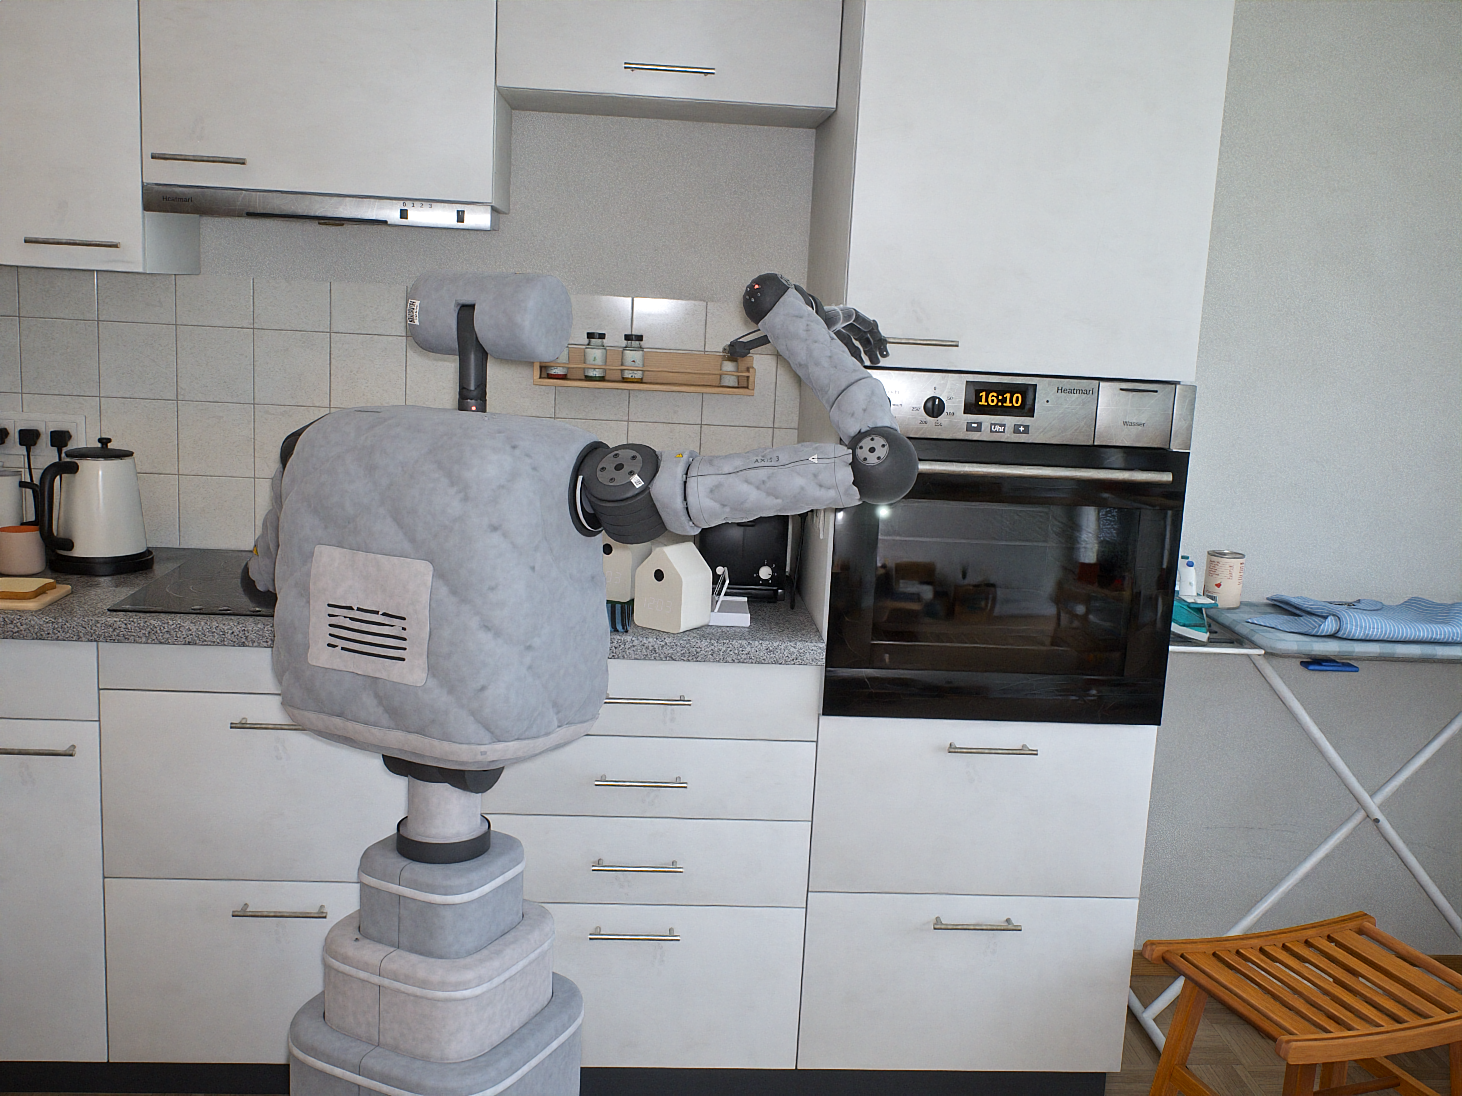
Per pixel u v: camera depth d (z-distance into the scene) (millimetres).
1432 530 3037
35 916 2367
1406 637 2623
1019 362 2321
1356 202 2901
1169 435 2342
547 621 1747
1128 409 2330
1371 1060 2506
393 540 1715
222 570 2635
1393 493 3016
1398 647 2620
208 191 2422
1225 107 2848
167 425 2804
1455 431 3002
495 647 1692
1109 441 2337
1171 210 2295
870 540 2337
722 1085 2587
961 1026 2523
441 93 2423
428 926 1853
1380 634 2619
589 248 2808
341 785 2365
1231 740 3088
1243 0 2814
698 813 2418
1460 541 3046
